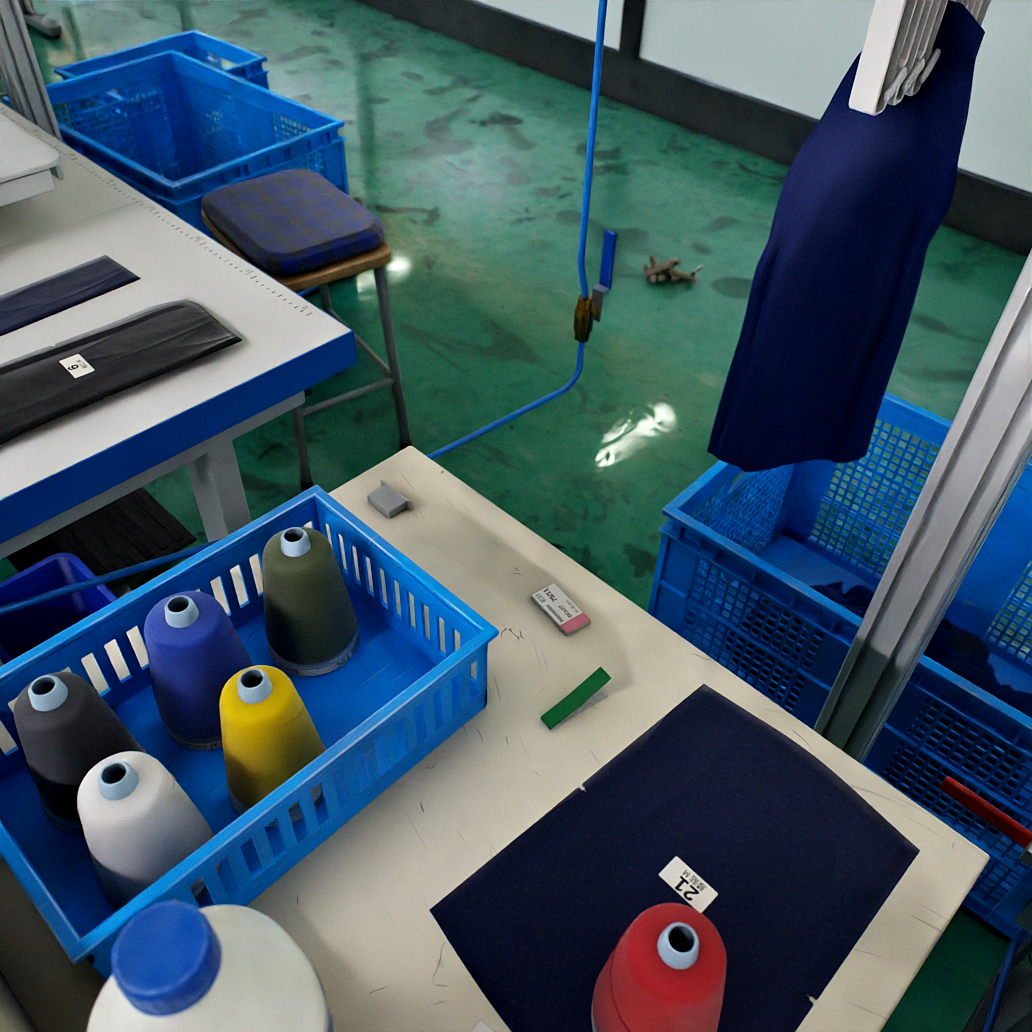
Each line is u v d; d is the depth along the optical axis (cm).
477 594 76.1
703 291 248.3
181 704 61.3
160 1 403.1
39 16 371.0
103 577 86.8
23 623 137.2
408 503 82.4
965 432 80.6
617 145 312.9
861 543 183.2
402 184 287.2
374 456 196.9
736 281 252.5
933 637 144.8
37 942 55.7
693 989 45.0
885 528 164.1
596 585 77.2
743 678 139.7
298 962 38.5
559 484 192.5
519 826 61.9
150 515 167.9
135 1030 34.0
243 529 68.0
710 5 300.0
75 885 57.9
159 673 60.1
